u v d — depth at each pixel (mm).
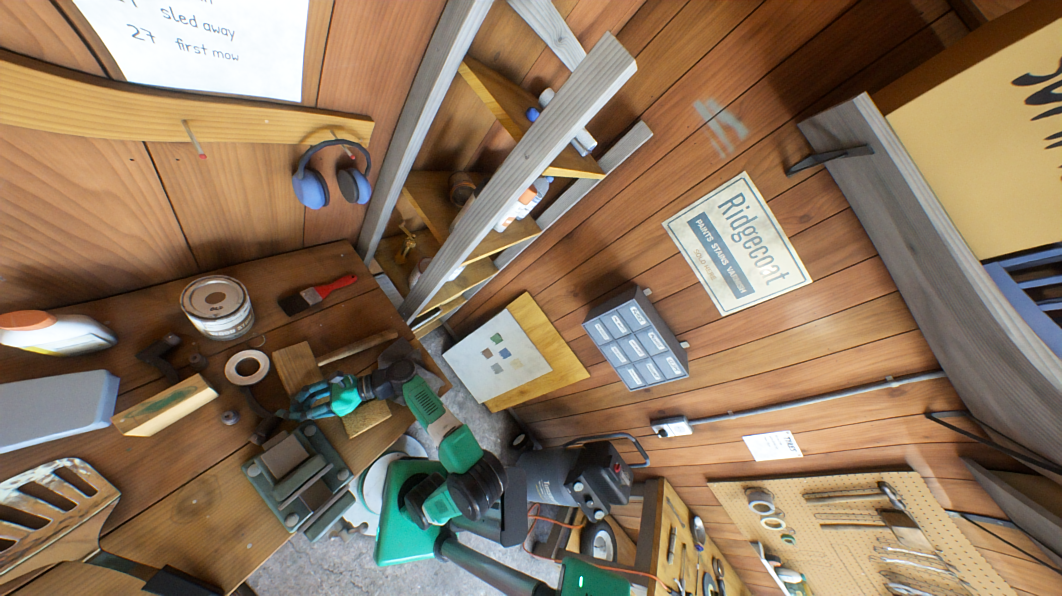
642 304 954
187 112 276
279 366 500
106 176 276
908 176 389
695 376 1064
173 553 316
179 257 446
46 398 289
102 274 359
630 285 1067
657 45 713
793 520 1023
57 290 333
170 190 346
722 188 775
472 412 1743
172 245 417
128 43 211
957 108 340
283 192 512
